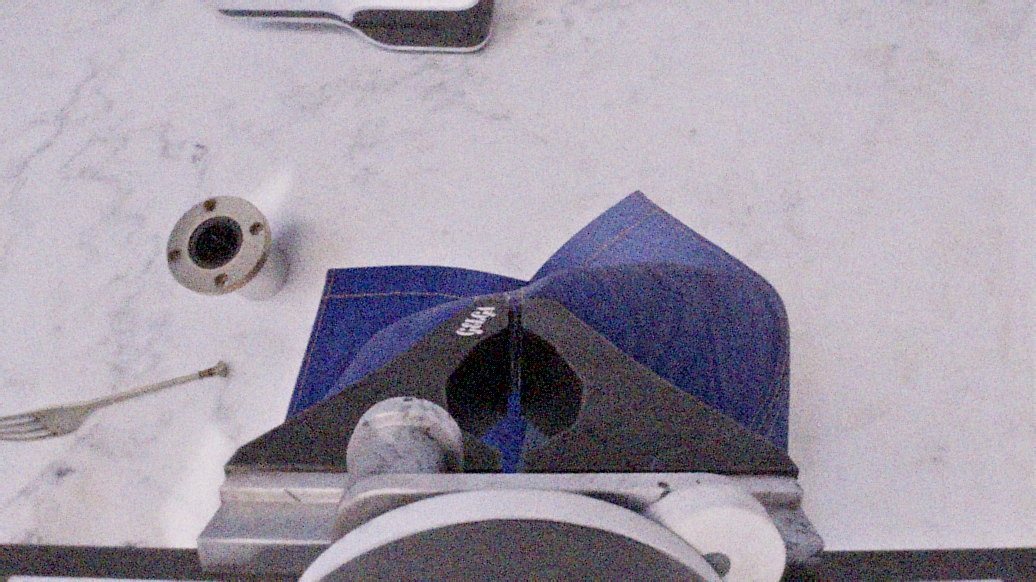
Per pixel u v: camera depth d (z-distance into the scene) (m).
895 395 0.345
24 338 0.397
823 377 0.351
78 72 0.469
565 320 0.145
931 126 0.399
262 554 0.076
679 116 0.415
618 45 0.439
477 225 0.399
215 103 0.448
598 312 0.189
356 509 0.065
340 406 0.103
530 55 0.441
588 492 0.064
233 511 0.080
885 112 0.405
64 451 0.369
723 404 0.261
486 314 0.148
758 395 0.282
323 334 0.379
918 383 0.346
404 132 0.427
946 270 0.367
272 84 0.450
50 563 0.077
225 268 0.339
